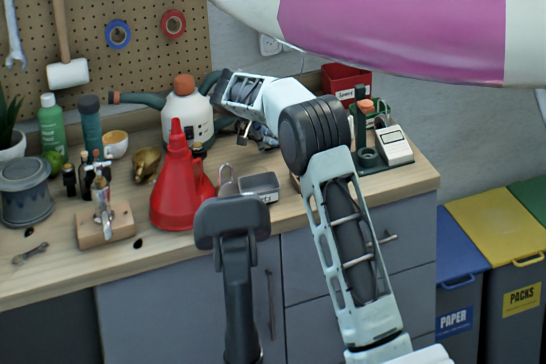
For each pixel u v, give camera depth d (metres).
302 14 0.549
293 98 1.596
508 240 2.489
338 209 1.492
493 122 2.710
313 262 1.966
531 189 2.712
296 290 1.971
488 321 2.497
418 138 2.616
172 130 1.857
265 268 1.921
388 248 2.038
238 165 2.083
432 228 2.073
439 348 0.447
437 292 2.358
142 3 2.144
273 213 1.904
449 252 2.449
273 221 1.880
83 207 1.947
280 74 2.373
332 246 1.460
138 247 1.806
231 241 1.017
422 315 2.140
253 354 1.055
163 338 1.871
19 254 1.794
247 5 0.579
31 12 2.047
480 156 2.730
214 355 1.935
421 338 2.161
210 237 1.037
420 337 2.159
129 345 1.843
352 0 0.532
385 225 2.015
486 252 2.444
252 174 1.977
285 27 0.561
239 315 1.029
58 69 2.055
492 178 2.775
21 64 2.073
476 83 0.534
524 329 2.540
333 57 0.559
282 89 1.631
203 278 1.866
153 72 2.207
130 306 1.817
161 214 1.856
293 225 1.901
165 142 2.137
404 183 1.993
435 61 0.515
